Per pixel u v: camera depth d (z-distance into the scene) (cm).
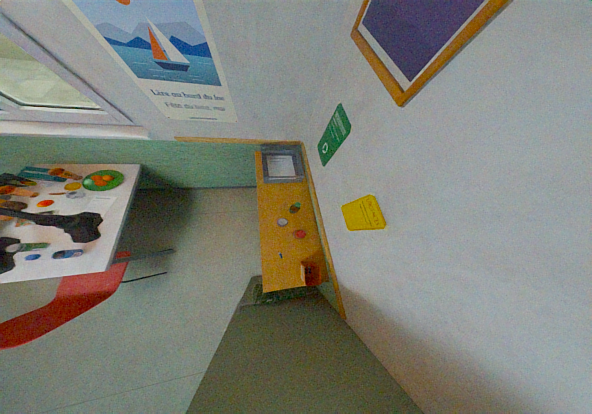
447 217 25.0
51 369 111.3
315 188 92.6
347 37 47.2
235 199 192.1
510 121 17.8
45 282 130.8
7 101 67.9
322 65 61.1
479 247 21.5
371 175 42.2
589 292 14.2
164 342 126.8
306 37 51.9
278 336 61.3
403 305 35.5
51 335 118.4
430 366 30.3
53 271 82.6
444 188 25.1
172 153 110.7
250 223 181.9
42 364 111.6
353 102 47.2
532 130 16.4
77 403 106.8
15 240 84.8
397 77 30.8
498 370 20.7
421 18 25.4
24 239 86.5
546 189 15.9
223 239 169.2
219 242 167.2
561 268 15.5
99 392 110.4
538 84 15.8
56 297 97.7
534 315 17.4
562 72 14.5
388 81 32.0
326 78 64.2
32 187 98.6
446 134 24.1
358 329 57.0
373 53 35.6
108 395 110.4
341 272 67.1
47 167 105.5
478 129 20.5
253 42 51.9
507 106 17.9
